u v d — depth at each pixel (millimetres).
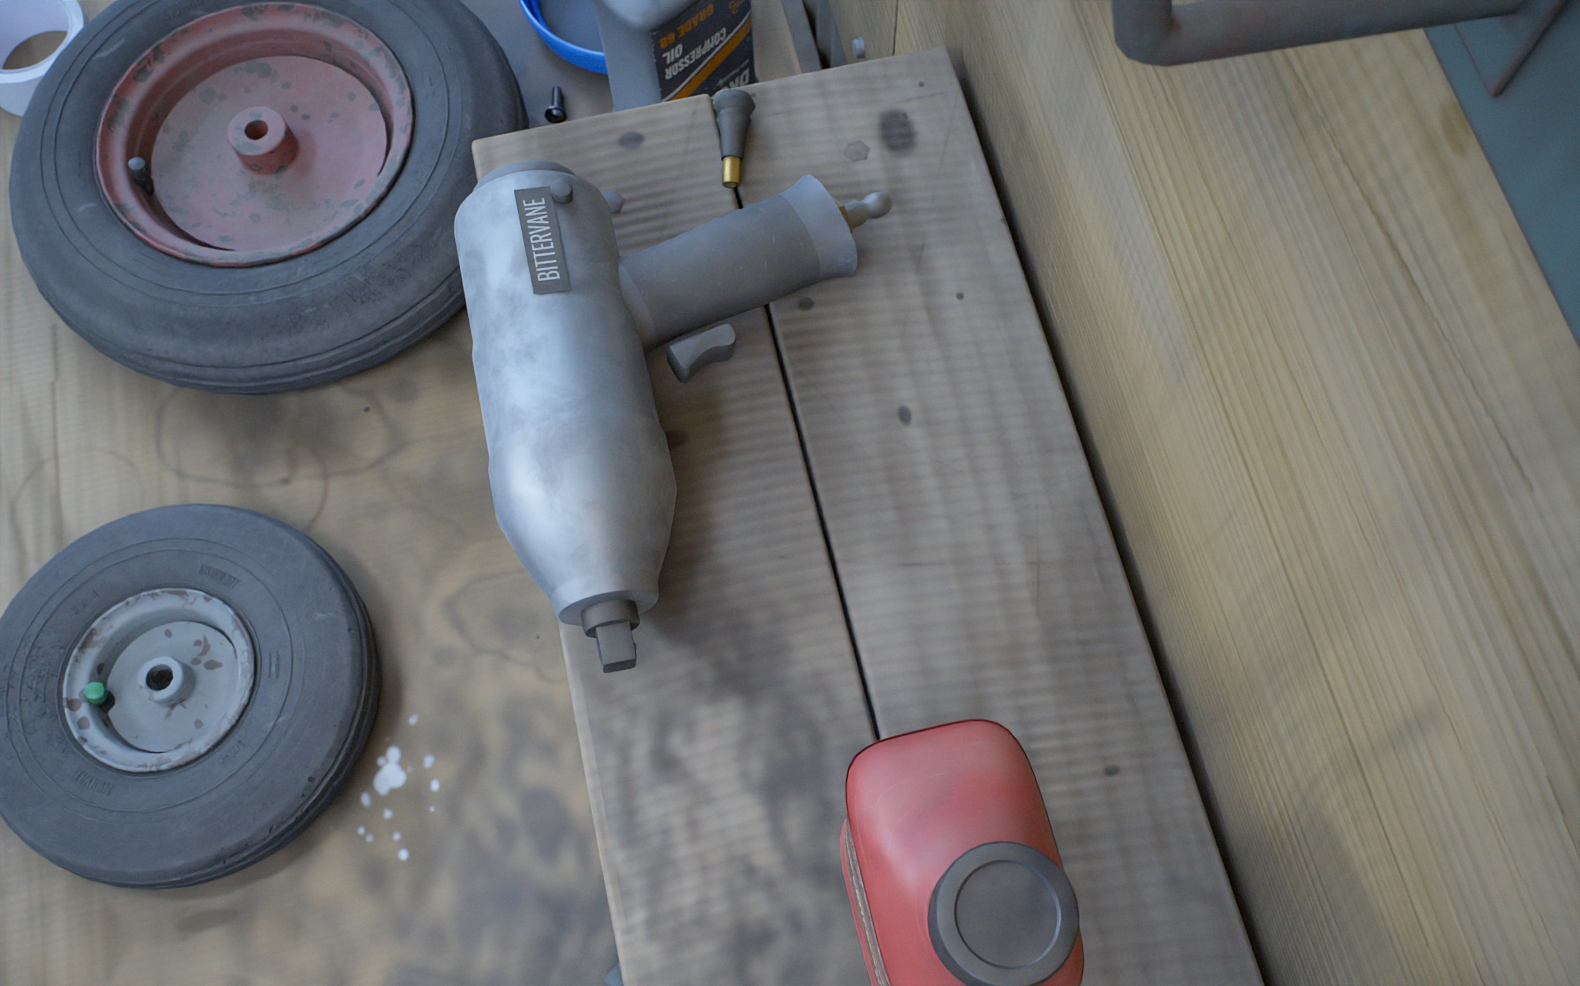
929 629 558
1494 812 334
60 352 1081
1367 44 314
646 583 520
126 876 880
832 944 517
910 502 578
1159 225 463
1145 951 514
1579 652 286
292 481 1040
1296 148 358
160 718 930
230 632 931
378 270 1000
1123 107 471
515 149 643
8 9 1157
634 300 563
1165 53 235
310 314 993
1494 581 312
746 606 564
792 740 544
